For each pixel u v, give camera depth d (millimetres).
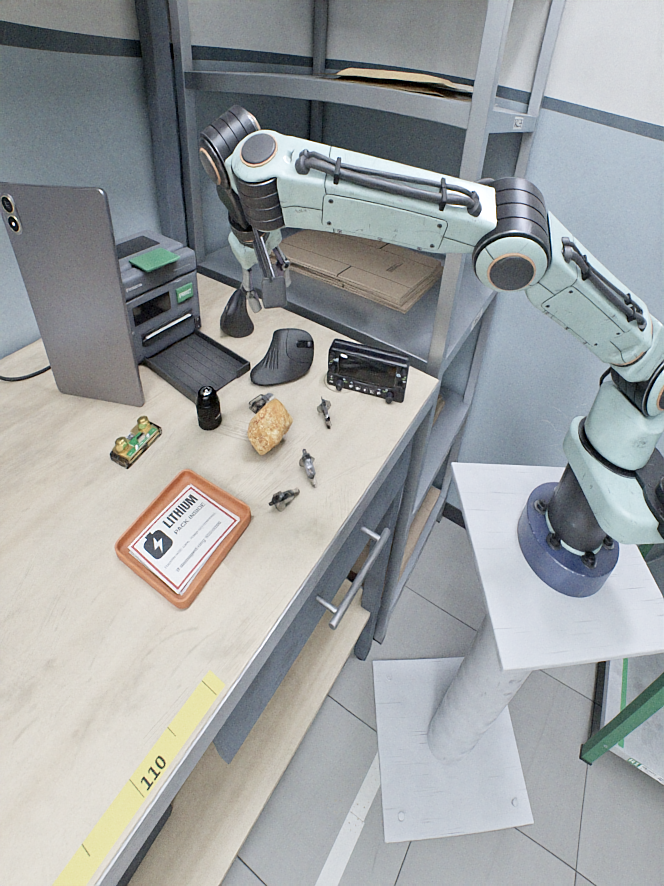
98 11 630
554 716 1219
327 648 1054
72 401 613
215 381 677
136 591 418
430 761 1101
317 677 999
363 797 1036
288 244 1083
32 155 619
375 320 888
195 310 757
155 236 735
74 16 603
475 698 863
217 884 689
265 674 475
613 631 553
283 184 291
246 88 722
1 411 579
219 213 1069
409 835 970
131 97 733
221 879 695
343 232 333
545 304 366
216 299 889
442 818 1002
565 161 962
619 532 461
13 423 564
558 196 1010
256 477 551
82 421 585
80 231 471
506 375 1331
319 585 551
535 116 920
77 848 267
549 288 347
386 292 927
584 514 552
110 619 392
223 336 784
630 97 828
